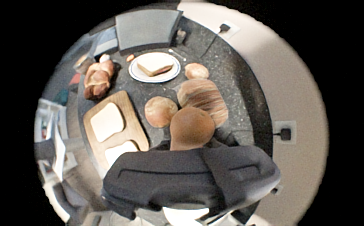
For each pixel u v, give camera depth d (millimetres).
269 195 202
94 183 803
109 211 829
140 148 234
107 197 50
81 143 378
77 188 590
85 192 678
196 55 270
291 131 103
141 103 242
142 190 54
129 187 55
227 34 79
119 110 200
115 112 192
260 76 130
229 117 340
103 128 183
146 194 51
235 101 270
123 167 79
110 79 191
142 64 188
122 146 205
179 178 68
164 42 190
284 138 125
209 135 106
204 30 110
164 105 205
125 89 219
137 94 235
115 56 168
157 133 265
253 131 246
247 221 349
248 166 65
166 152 100
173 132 113
